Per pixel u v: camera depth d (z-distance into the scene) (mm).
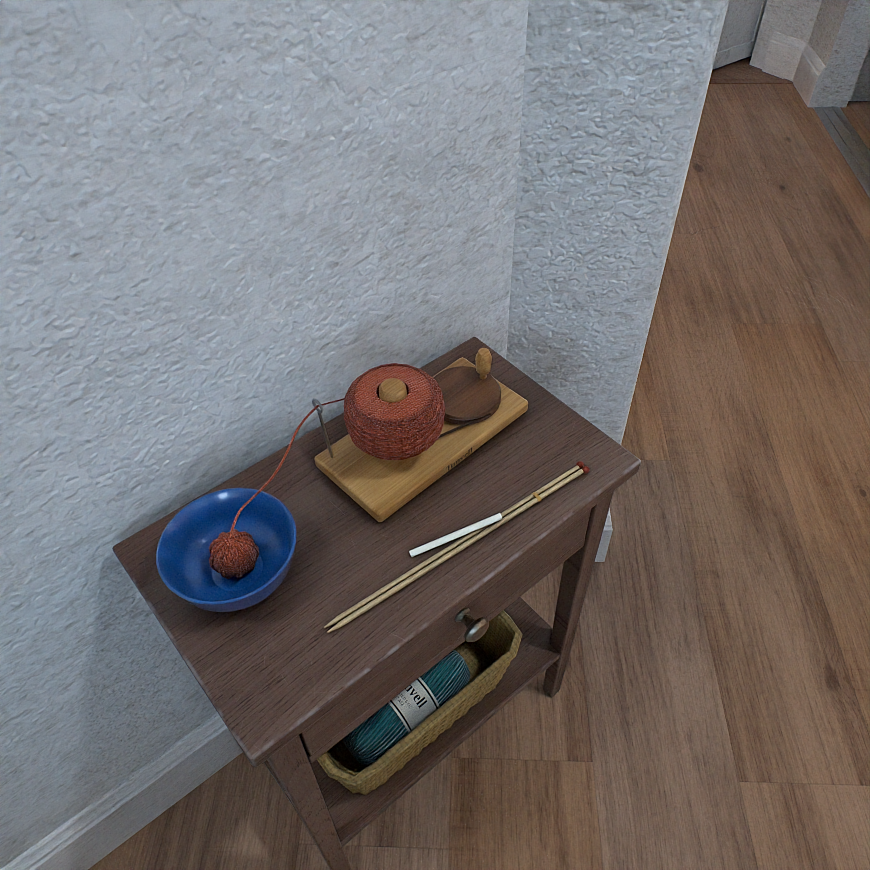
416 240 843
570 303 1029
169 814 1185
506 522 790
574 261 978
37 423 663
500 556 763
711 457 1646
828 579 1442
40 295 600
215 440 817
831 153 2499
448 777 1215
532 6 755
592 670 1330
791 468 1622
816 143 2545
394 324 900
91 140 558
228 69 594
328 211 739
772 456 1645
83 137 553
